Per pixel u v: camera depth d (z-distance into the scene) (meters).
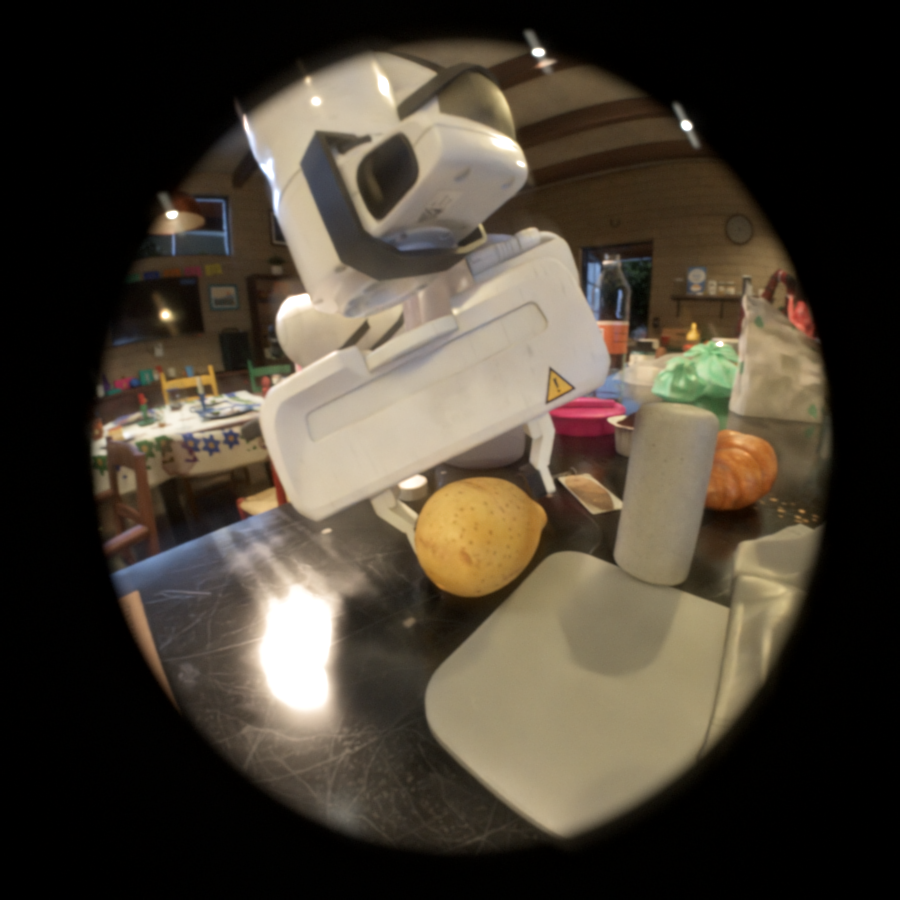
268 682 0.135
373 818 0.088
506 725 0.115
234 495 2.534
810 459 0.348
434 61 1.893
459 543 0.144
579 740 0.108
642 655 0.139
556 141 3.039
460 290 5.214
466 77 0.188
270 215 3.485
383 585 0.198
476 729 0.115
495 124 0.203
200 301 3.065
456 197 0.125
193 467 1.297
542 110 2.525
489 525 0.151
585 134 2.867
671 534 0.170
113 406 2.328
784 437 0.434
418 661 0.148
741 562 0.192
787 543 0.177
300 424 0.175
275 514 0.282
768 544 0.188
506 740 0.110
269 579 0.202
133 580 0.189
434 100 0.193
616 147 3.052
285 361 3.526
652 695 0.120
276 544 0.239
